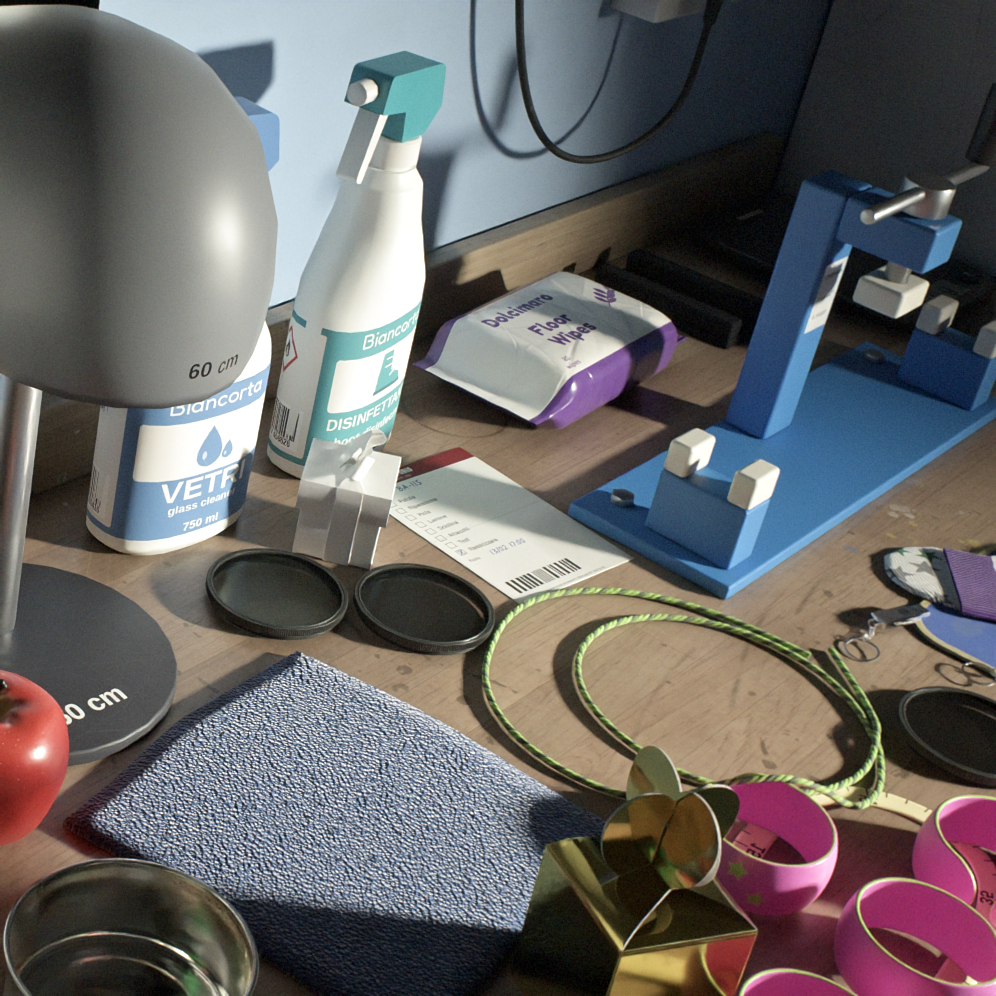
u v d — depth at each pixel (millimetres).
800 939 900
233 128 814
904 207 1174
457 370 1312
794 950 893
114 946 837
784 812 957
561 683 1054
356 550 1122
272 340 1264
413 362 1372
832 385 1405
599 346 1315
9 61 809
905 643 1134
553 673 1061
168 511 1093
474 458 1260
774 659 1102
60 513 1138
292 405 1181
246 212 810
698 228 1619
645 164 1596
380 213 1133
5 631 1004
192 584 1091
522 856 918
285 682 1014
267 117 1013
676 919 781
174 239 788
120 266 787
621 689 1056
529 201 1480
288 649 1049
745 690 1071
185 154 790
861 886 939
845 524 1249
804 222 1246
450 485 1225
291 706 996
